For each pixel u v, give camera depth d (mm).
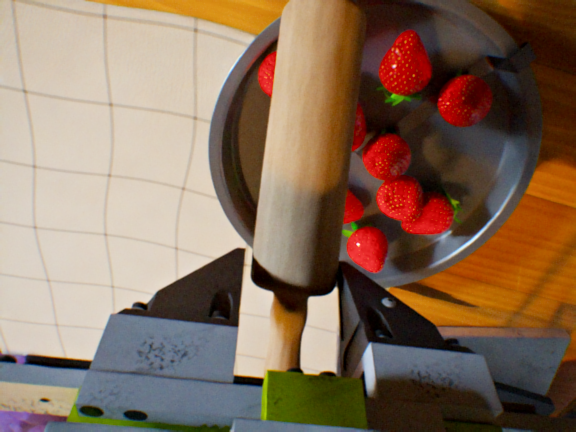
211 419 124
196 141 346
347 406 121
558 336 424
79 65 319
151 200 377
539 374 449
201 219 385
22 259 419
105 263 417
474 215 363
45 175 369
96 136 348
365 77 312
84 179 369
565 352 452
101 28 305
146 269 418
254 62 290
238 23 300
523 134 312
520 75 286
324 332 452
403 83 280
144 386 126
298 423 115
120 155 356
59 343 480
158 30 304
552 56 302
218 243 398
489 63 304
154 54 312
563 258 390
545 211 366
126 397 122
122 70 318
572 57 301
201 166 358
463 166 346
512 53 279
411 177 326
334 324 445
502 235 380
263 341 463
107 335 136
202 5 295
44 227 398
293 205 192
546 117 324
